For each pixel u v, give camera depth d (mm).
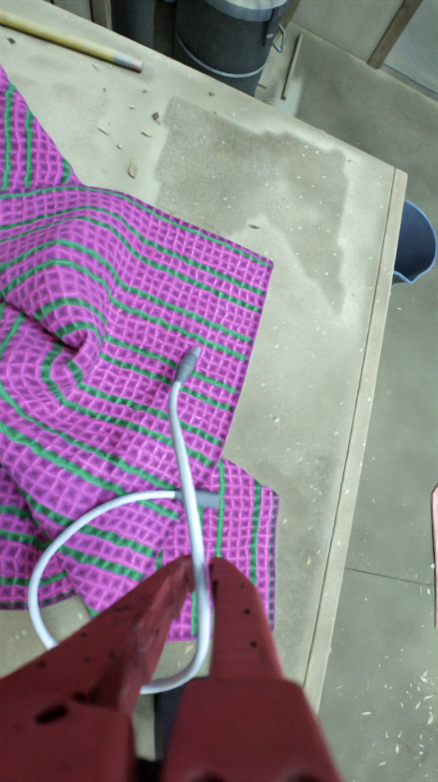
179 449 111
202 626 101
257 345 220
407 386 1287
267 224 235
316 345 231
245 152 239
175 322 205
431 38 1626
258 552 199
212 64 942
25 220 182
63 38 212
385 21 1334
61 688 53
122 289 198
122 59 220
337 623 1092
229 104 242
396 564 1171
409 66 1554
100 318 166
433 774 1097
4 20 206
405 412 1268
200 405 201
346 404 230
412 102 1521
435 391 1315
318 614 205
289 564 205
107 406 182
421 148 1490
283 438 215
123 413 182
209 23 849
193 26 878
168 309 205
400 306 1333
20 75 208
